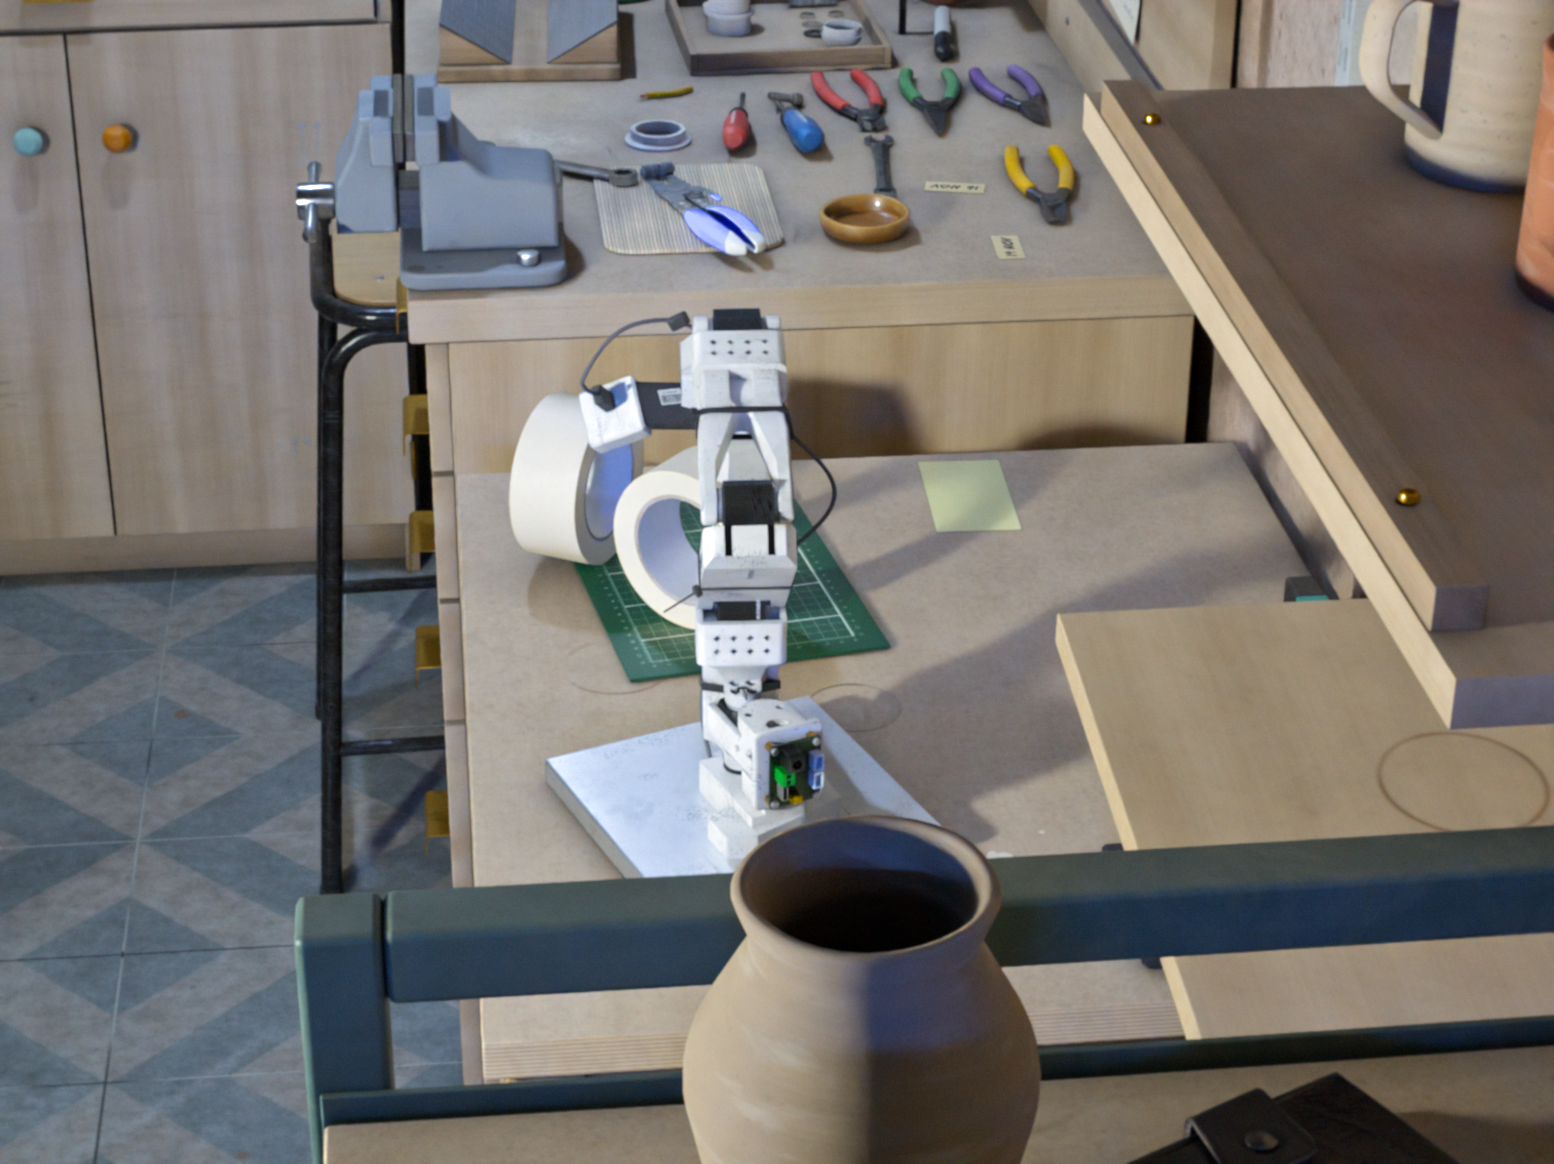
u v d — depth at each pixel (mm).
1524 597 962
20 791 3370
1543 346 1144
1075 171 2573
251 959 3085
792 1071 719
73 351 3639
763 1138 722
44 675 3604
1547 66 1149
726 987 741
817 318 2349
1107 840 1820
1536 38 1258
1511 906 889
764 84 2773
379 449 3746
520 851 1804
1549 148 1109
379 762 3433
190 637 3691
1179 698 1471
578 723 1938
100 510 3741
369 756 3444
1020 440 2419
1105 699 1469
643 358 2348
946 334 2368
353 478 3760
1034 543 2170
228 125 3530
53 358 3640
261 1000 3021
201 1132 2832
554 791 1861
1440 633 940
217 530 3772
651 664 2001
